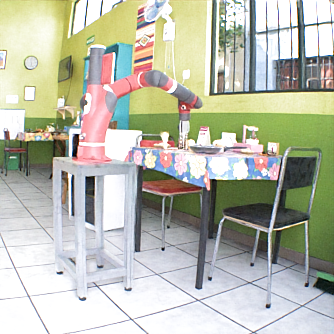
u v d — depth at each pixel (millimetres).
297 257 2234
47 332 1280
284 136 2335
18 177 5394
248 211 1839
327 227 2045
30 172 6059
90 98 1697
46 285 1737
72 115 5922
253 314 1548
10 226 2728
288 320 1468
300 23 2191
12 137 6406
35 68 6482
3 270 1840
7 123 6195
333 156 2005
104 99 1723
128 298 1692
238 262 2270
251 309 1602
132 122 4142
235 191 2759
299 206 2239
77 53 5842
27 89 6453
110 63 1647
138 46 3994
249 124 2611
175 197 3448
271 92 2479
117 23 4489
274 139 2412
